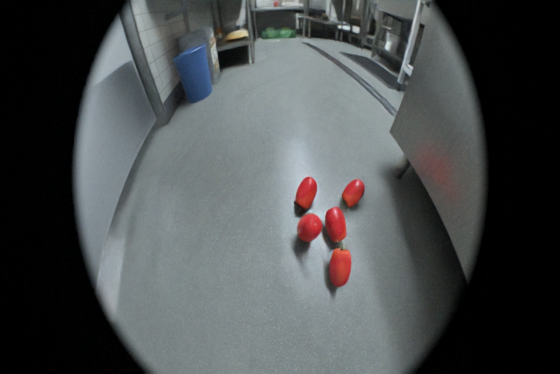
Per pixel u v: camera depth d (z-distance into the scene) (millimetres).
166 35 555
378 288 252
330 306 248
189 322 219
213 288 270
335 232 300
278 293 270
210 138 552
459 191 171
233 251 320
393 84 966
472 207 136
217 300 256
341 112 638
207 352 189
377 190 400
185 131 597
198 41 683
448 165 199
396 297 231
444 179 214
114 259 257
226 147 517
